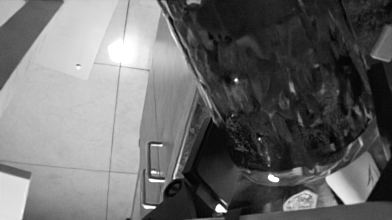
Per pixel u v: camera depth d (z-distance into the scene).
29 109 1.242
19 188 0.312
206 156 0.142
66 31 1.061
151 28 1.121
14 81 0.641
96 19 1.054
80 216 1.718
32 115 1.262
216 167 0.146
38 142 1.353
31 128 1.301
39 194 1.562
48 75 1.165
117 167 1.519
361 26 0.290
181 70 0.525
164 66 0.740
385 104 0.094
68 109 1.273
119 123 1.358
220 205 0.144
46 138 1.346
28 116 1.261
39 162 1.426
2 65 0.595
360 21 0.287
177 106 0.525
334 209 0.074
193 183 0.138
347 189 0.369
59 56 1.113
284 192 0.436
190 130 0.338
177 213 0.120
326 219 0.073
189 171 0.133
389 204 0.066
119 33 1.113
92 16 1.045
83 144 1.399
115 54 1.160
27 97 1.206
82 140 1.384
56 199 1.603
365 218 0.067
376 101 0.099
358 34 0.295
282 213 0.083
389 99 0.094
